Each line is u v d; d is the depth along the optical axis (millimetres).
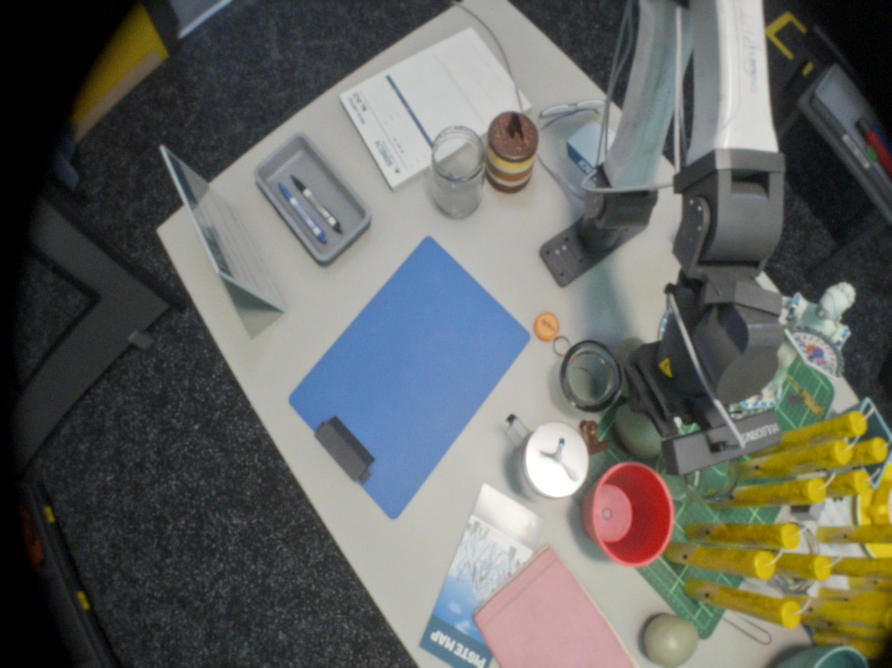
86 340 1151
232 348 621
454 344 633
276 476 1299
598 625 551
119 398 1327
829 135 1163
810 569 394
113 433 1300
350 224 668
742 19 289
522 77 755
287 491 1291
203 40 1685
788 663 508
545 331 638
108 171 1522
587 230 641
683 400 433
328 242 660
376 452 594
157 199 1497
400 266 657
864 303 1536
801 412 635
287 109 1602
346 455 576
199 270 646
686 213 351
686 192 358
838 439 452
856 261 1578
